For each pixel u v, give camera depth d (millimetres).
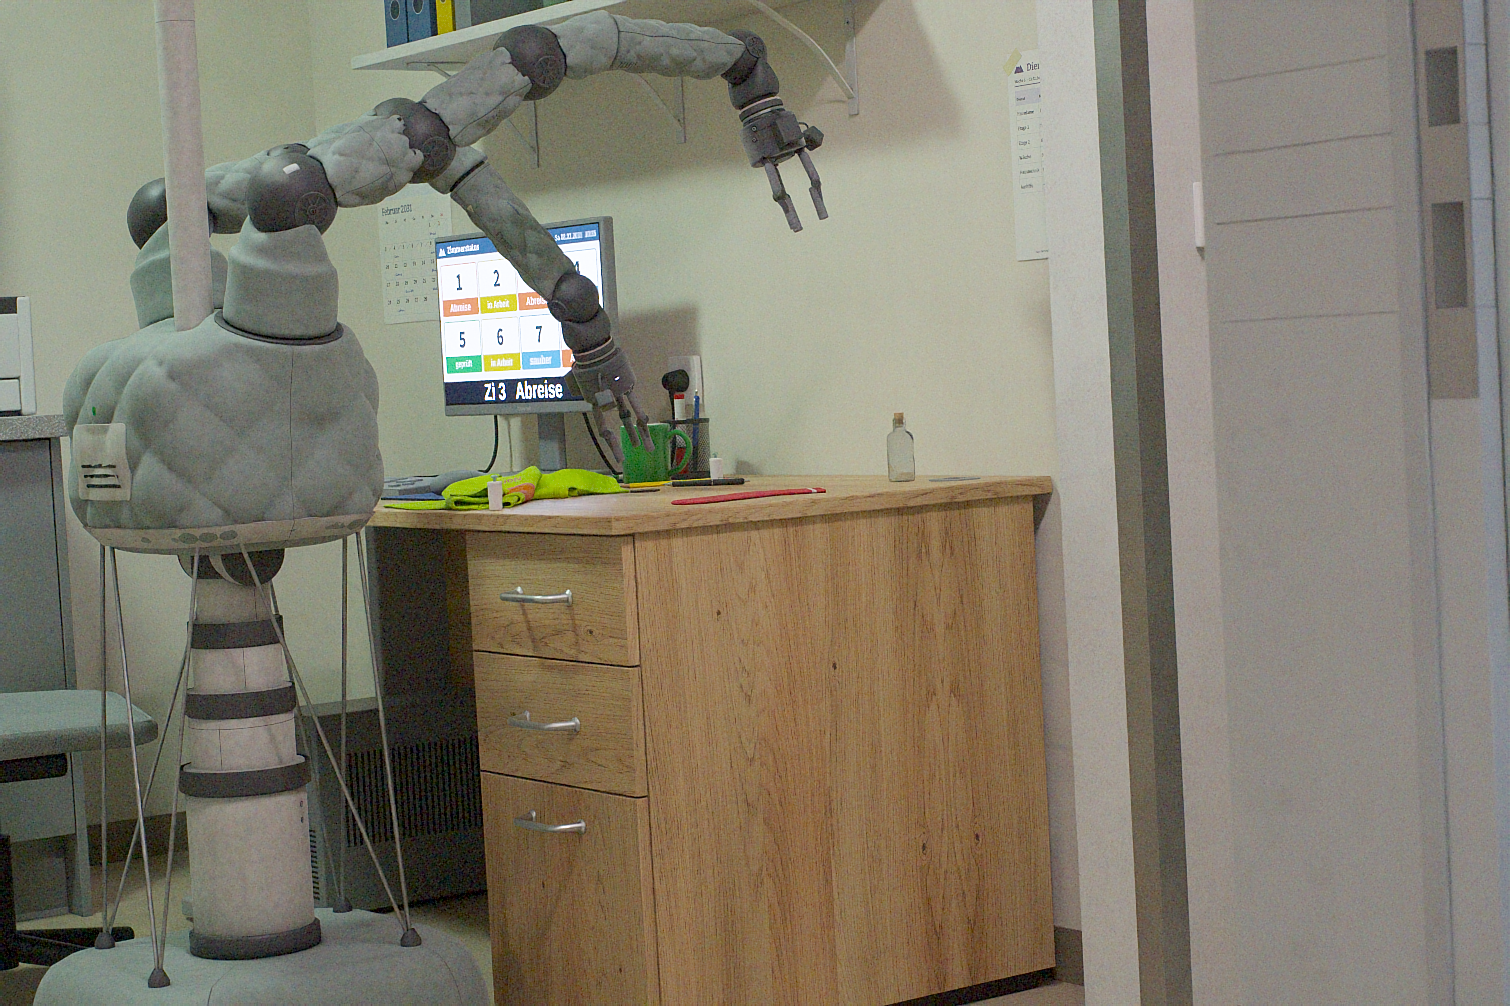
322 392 3582
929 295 4209
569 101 4992
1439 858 1191
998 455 4106
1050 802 4070
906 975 3876
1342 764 1236
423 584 5135
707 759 3676
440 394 5456
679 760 3650
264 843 3665
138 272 3785
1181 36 3461
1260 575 1269
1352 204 1207
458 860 4950
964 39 4098
